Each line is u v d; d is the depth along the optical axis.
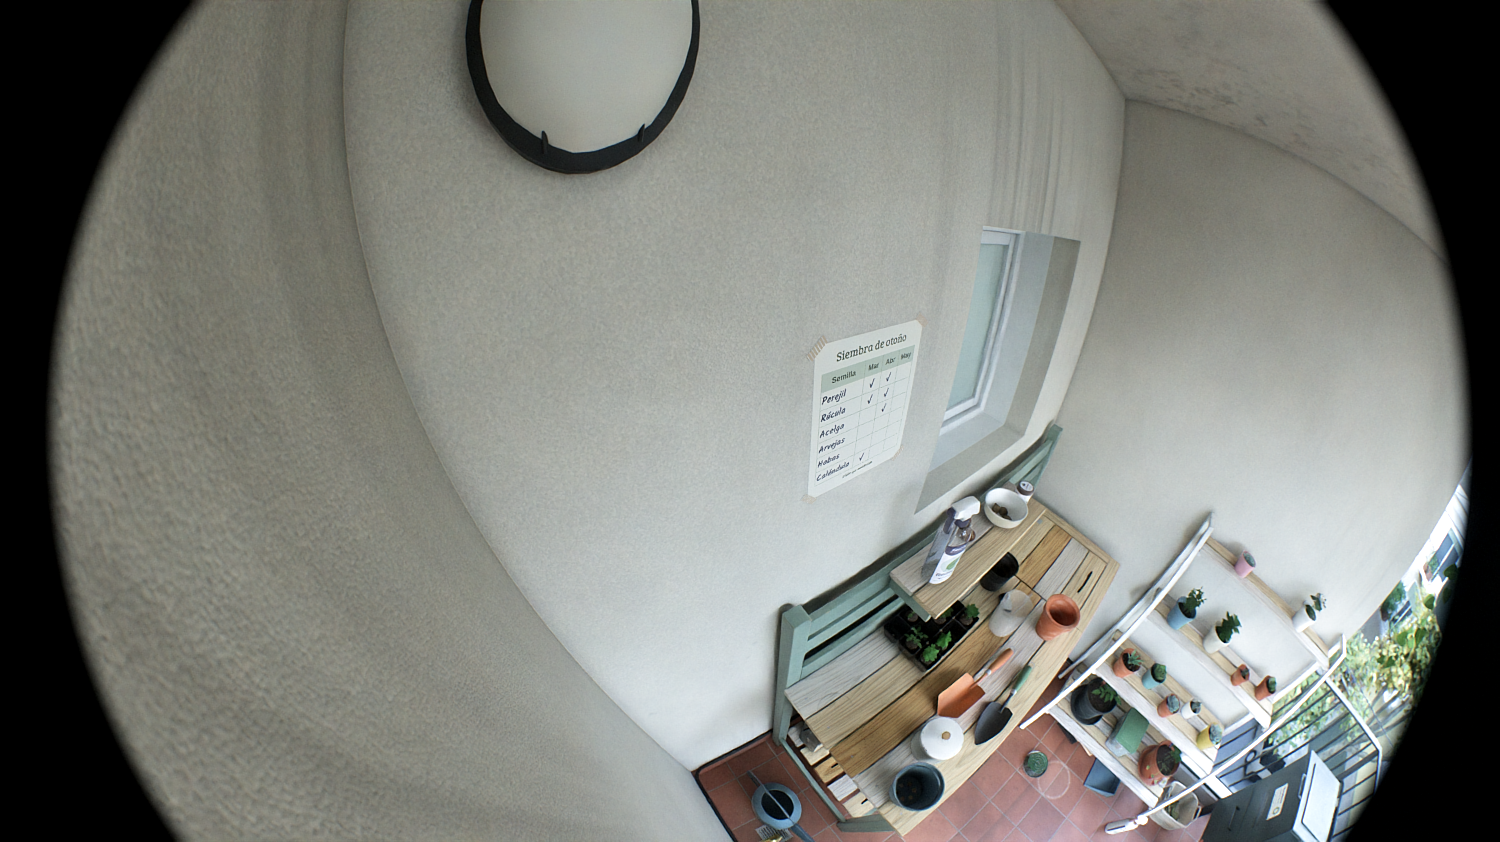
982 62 0.364
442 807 0.087
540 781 0.192
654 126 0.238
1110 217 0.865
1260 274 0.481
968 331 1.032
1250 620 0.606
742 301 0.393
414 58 0.129
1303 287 0.346
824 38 0.273
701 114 0.273
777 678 0.965
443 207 0.208
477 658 0.216
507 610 0.334
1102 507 1.234
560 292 0.295
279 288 0.088
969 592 1.136
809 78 0.294
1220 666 0.637
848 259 0.434
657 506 0.468
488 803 0.120
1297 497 0.464
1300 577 0.423
